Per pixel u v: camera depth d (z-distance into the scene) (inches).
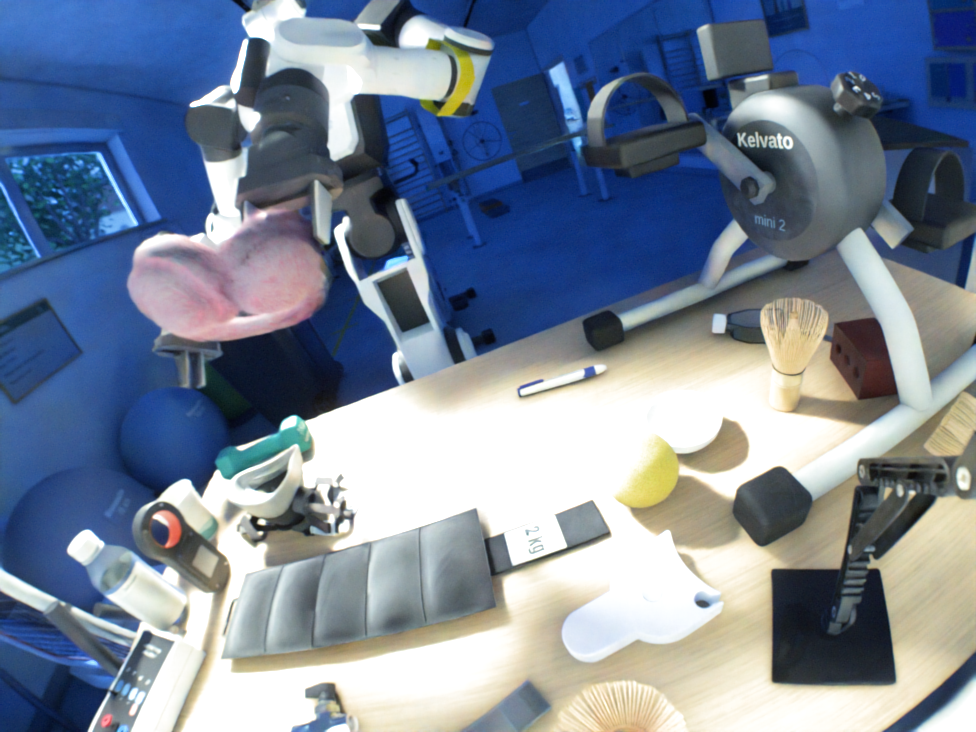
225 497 21.94
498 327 94.34
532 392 20.04
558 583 11.23
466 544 12.95
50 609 12.90
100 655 14.08
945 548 6.11
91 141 88.98
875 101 6.87
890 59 51.76
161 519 16.72
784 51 80.92
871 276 9.38
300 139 13.39
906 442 9.17
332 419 25.63
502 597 11.47
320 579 13.58
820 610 7.02
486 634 10.54
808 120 8.68
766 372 14.92
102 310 80.14
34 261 60.61
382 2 22.46
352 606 11.96
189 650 11.58
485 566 12.16
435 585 11.62
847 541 6.35
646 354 19.39
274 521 16.97
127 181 104.26
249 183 13.30
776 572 8.47
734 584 8.90
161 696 9.56
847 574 6.08
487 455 17.55
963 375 8.41
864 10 50.42
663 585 9.24
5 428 47.12
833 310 15.99
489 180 305.53
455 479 16.96
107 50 72.63
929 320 12.26
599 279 97.01
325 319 161.87
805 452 11.10
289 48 13.07
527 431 17.95
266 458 23.06
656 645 8.48
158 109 120.92
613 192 175.17
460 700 8.94
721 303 20.51
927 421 9.18
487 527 14.14
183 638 11.97
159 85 111.35
